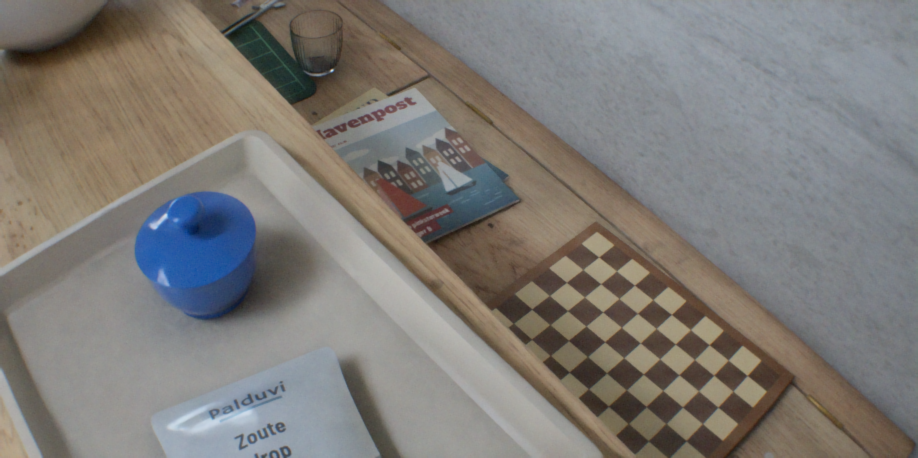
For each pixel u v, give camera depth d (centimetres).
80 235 59.3
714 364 88.0
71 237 58.8
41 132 71.7
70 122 72.6
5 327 55.5
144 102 74.4
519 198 107.6
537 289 95.3
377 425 51.4
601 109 105.5
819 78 73.4
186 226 52.0
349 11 139.5
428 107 118.7
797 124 78.7
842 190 77.3
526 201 107.2
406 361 54.8
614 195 108.2
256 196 65.3
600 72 102.0
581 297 94.5
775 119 81.0
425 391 53.2
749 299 96.3
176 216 51.8
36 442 46.4
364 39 132.4
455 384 53.6
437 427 51.4
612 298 94.5
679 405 84.5
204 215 55.0
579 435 48.1
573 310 93.3
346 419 48.2
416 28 134.7
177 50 80.2
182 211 52.1
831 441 82.3
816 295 87.2
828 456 81.0
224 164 65.8
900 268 74.6
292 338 55.9
